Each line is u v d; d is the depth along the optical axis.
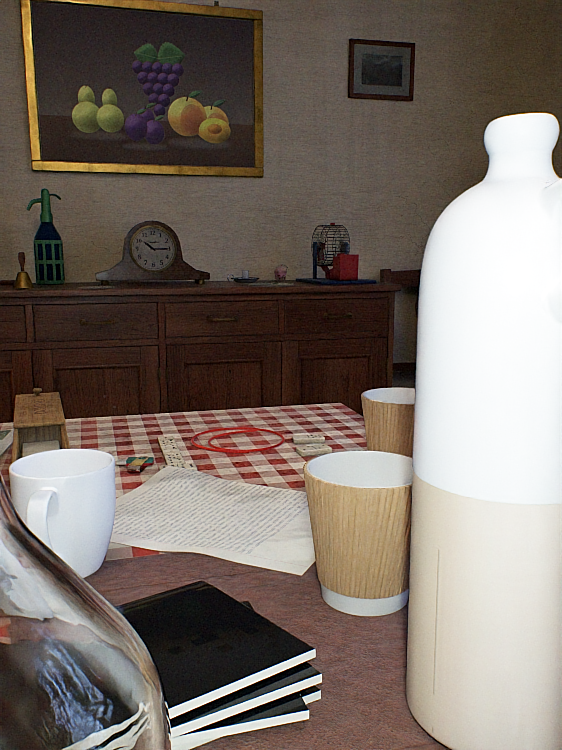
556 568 0.384
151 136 2.704
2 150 2.591
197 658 0.464
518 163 0.381
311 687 0.469
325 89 2.850
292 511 0.802
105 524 0.628
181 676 0.443
